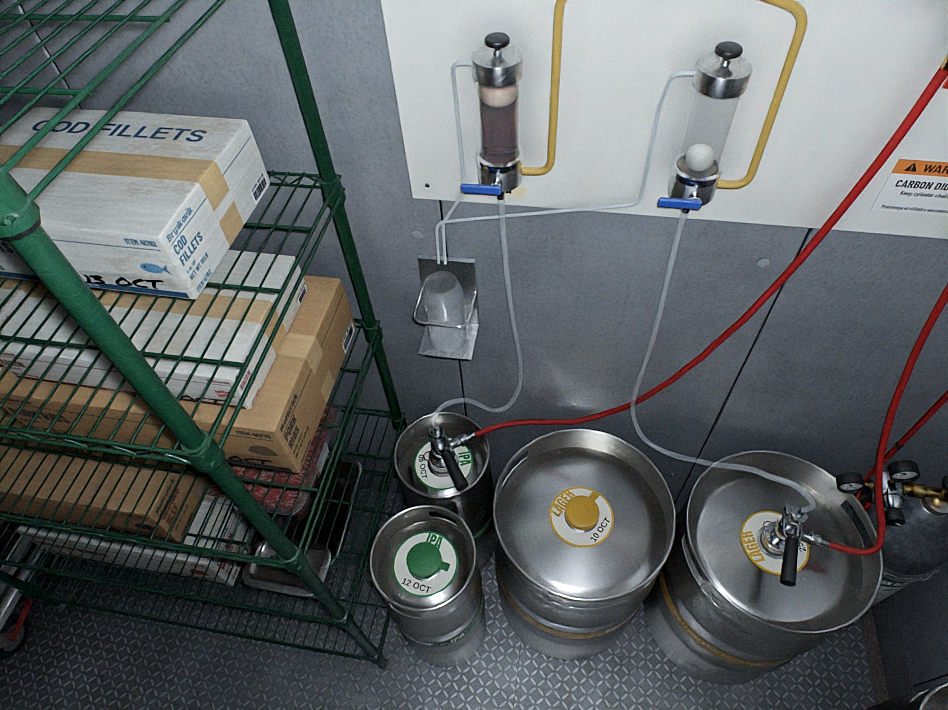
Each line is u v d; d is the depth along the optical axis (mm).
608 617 1365
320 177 1001
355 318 1309
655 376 1336
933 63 734
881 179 867
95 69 949
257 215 1146
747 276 1068
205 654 1755
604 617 1358
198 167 831
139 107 994
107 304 1026
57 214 781
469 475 1495
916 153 827
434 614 1282
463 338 1252
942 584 1473
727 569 1333
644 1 735
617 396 1418
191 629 1799
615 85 824
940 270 989
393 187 1041
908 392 1240
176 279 809
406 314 1307
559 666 1701
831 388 1270
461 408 1573
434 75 855
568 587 1328
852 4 699
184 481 1381
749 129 842
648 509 1430
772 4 714
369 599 1834
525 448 1473
